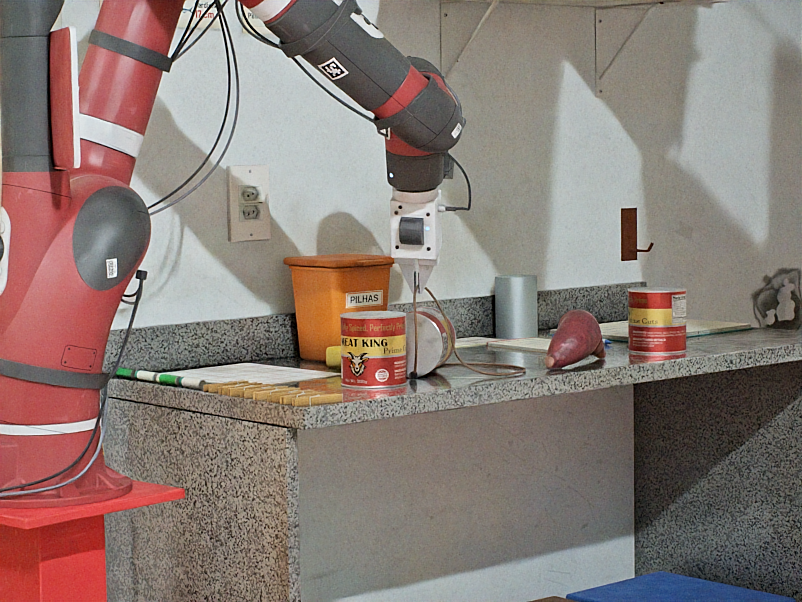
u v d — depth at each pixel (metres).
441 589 3.360
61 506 2.252
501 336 3.332
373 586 3.257
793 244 3.952
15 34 2.264
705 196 3.763
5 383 2.282
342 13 2.435
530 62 3.431
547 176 3.475
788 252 3.943
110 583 2.896
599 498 3.612
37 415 2.273
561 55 3.481
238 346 3.021
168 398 2.742
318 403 2.538
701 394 3.529
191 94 2.959
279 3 2.407
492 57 3.370
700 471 3.543
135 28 2.500
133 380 2.821
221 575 2.671
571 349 2.868
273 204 3.074
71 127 2.201
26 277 2.279
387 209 3.231
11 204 2.284
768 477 3.424
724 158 3.794
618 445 3.638
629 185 3.618
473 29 3.336
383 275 3.019
